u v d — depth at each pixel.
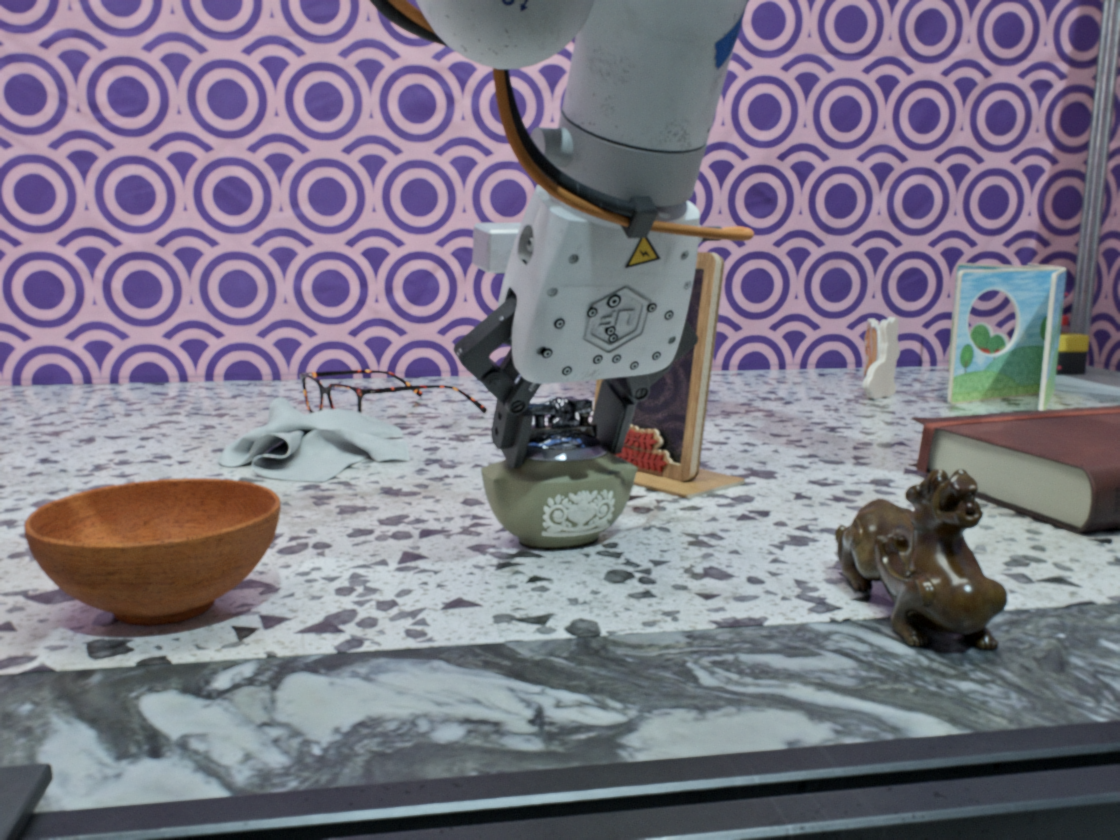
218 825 0.255
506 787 0.272
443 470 0.797
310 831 0.258
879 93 1.335
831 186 1.348
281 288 1.255
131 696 0.411
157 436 0.925
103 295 1.222
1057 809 0.266
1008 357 1.141
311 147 1.230
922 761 0.287
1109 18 1.351
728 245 1.340
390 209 1.259
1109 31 1.352
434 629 0.479
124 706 0.402
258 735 0.379
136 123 1.192
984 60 1.351
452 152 1.259
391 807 0.263
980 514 0.443
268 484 0.751
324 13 1.203
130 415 1.029
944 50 1.339
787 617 0.496
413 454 0.854
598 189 0.476
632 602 0.515
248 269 1.245
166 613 0.474
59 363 1.229
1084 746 0.295
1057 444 0.694
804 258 1.361
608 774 0.279
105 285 1.221
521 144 0.445
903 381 1.279
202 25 1.184
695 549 0.601
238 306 1.251
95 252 1.212
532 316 0.509
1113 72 1.364
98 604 0.458
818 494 0.728
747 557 0.587
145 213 1.213
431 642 0.464
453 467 0.807
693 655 0.452
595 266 0.501
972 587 0.441
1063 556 0.590
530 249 0.512
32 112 1.171
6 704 0.404
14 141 1.174
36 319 1.215
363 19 1.212
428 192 1.263
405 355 1.297
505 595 0.524
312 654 0.452
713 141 1.310
